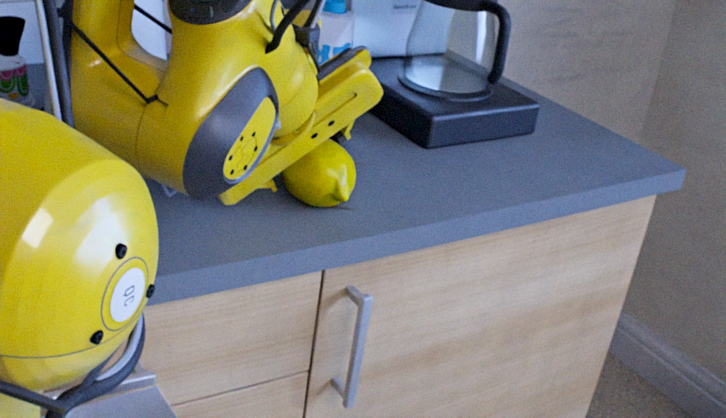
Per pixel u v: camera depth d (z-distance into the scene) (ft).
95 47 2.022
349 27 3.597
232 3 1.941
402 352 3.146
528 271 3.321
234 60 1.984
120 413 2.279
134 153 2.042
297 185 2.793
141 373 2.461
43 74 3.920
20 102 3.460
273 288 2.704
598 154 3.556
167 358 2.615
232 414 2.852
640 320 6.798
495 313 3.328
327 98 2.541
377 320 3.004
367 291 2.917
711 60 5.953
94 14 2.019
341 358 2.996
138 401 2.333
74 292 0.902
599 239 3.477
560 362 3.727
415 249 2.849
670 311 6.503
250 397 2.859
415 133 3.476
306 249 2.614
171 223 2.691
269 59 2.085
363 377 3.098
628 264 3.672
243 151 2.045
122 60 2.117
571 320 3.626
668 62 6.313
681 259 6.368
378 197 2.993
